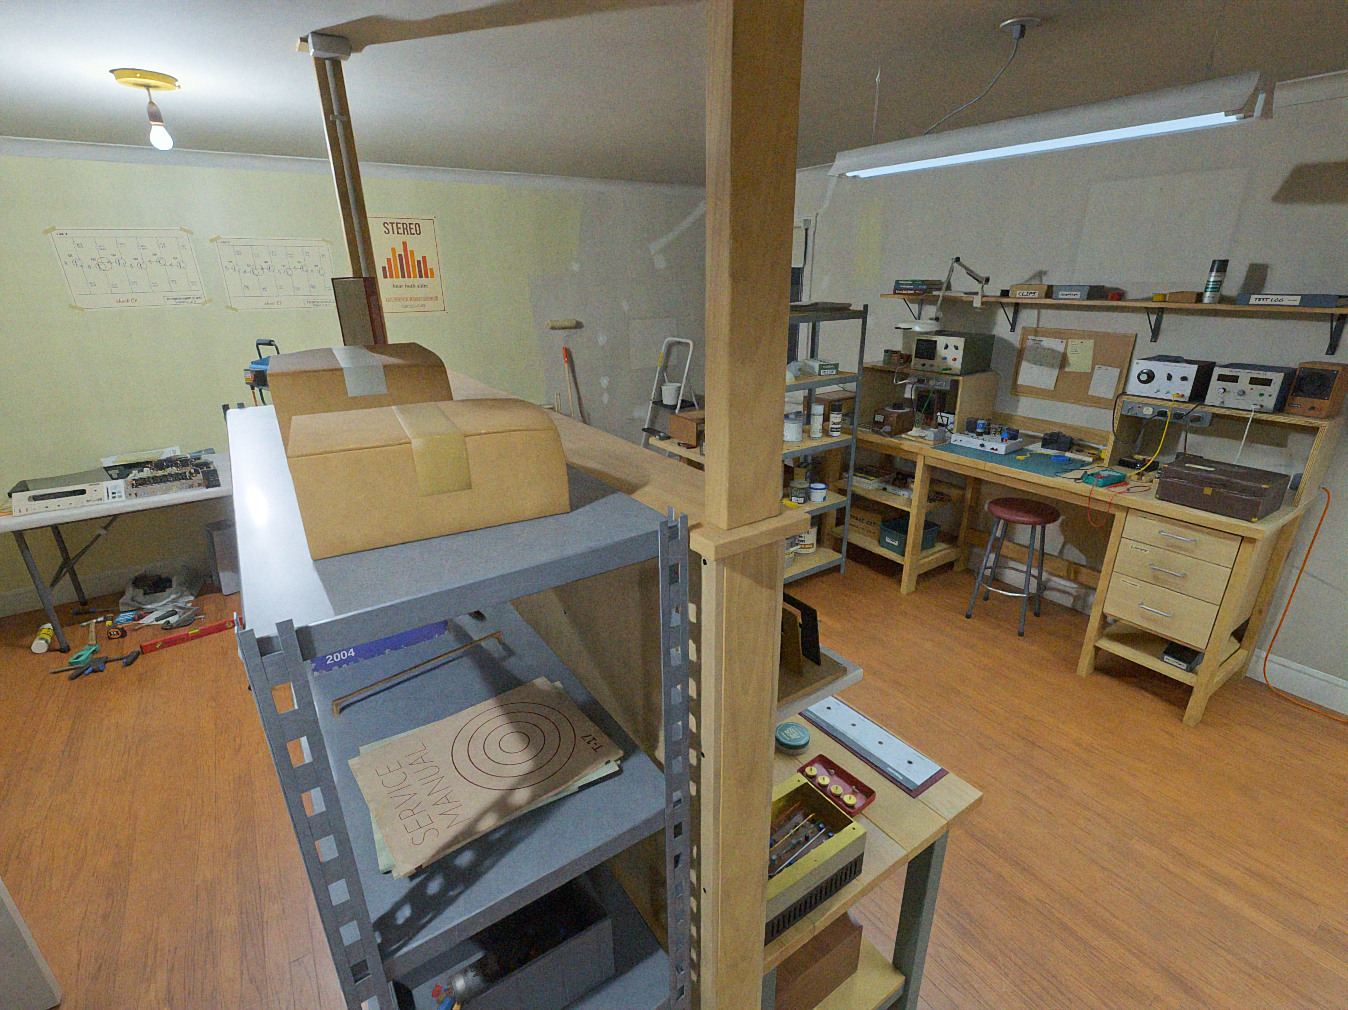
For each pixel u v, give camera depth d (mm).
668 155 3822
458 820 722
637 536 618
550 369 5043
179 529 3967
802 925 1074
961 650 3172
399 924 627
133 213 3443
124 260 3475
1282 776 2371
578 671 1066
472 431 605
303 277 3954
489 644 1095
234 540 3766
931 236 3789
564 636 1087
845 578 3919
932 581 3867
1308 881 1969
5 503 3194
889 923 1860
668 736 719
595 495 729
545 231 4711
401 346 1031
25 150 3152
